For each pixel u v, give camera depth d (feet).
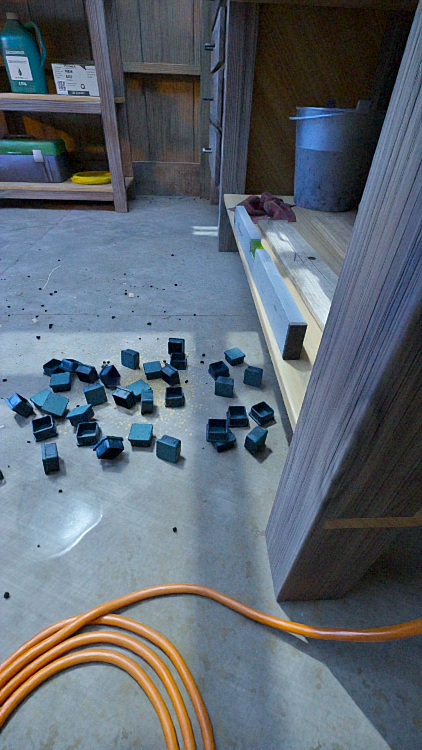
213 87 4.434
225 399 2.309
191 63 5.805
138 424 2.009
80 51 5.652
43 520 1.617
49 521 1.614
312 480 0.942
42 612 1.331
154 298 3.430
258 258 1.975
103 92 4.847
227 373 2.473
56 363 2.504
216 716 1.122
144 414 2.176
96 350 2.703
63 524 1.605
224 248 4.503
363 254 0.654
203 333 2.948
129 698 1.149
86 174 6.204
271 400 2.315
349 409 0.716
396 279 0.548
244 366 2.601
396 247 0.548
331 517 0.924
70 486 1.761
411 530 1.636
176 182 6.857
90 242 4.664
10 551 1.503
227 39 3.236
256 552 1.533
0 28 5.441
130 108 6.163
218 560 1.501
